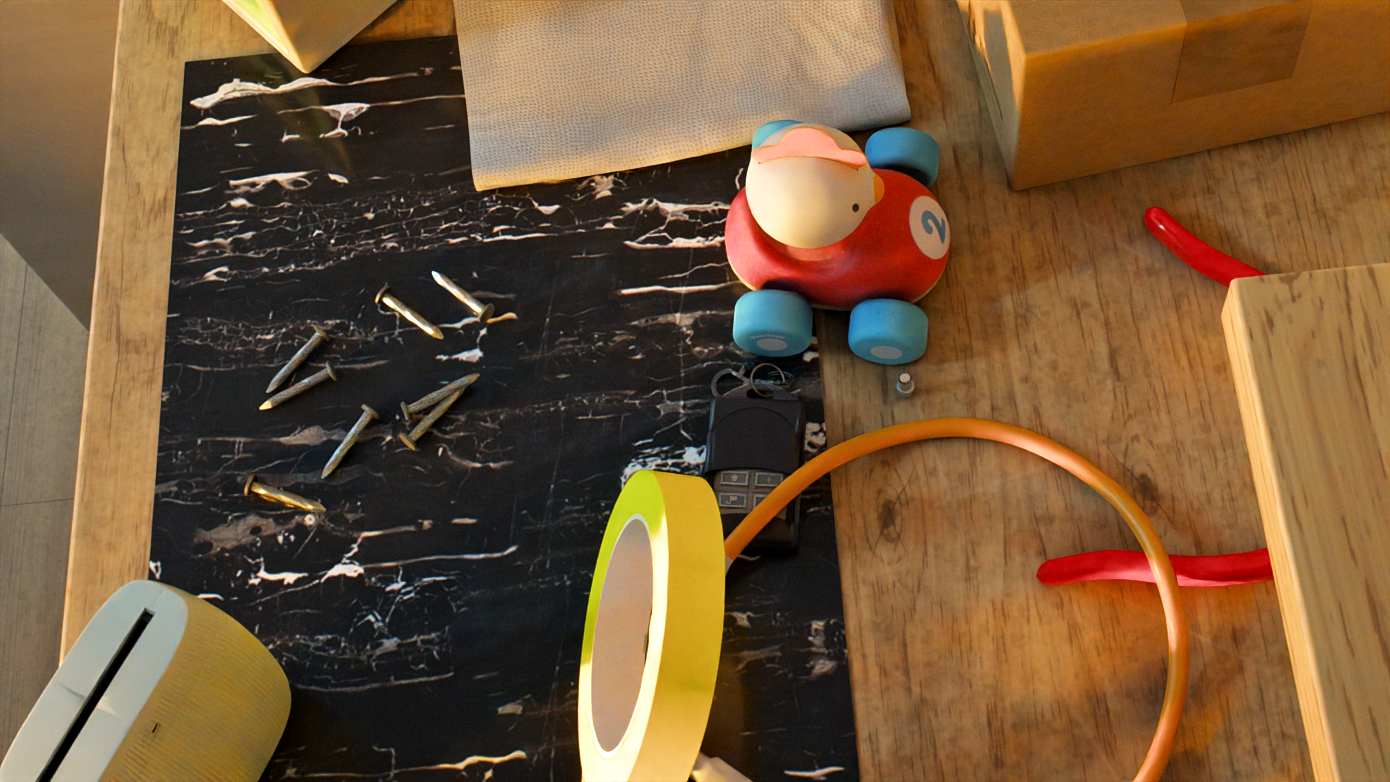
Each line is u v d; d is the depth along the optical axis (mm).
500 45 900
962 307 833
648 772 673
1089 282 835
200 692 675
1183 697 742
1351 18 789
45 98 1448
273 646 778
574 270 848
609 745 716
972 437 806
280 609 785
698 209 859
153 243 865
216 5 922
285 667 774
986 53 847
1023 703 755
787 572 782
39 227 1606
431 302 844
